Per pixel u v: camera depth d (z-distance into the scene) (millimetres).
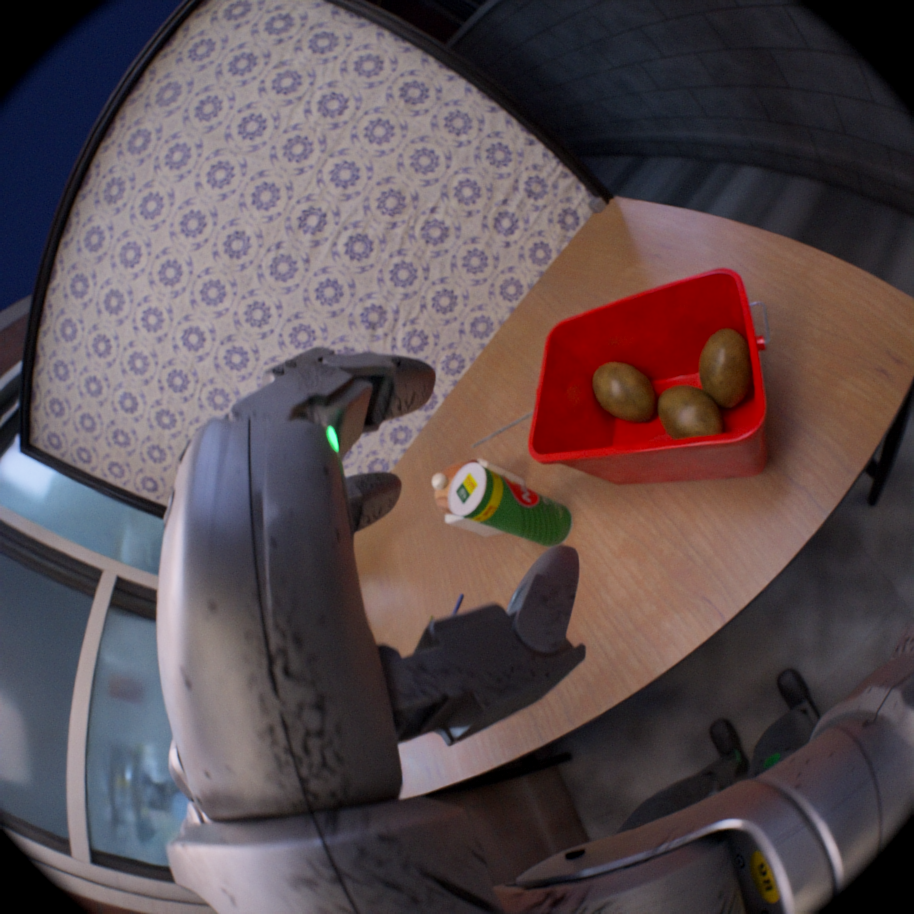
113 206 451
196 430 815
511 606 120
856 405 265
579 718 413
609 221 705
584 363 519
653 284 565
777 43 352
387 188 636
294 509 62
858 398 264
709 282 325
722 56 623
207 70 353
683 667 929
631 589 438
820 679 580
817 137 621
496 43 1428
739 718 718
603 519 510
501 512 470
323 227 650
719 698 796
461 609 658
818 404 308
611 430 536
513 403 753
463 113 566
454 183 661
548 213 743
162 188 480
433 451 919
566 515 543
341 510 70
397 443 1008
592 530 518
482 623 90
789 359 350
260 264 654
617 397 474
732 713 742
